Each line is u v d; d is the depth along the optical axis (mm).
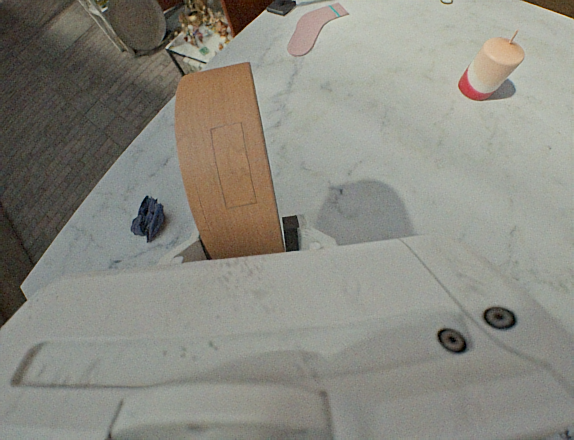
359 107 416
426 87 407
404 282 74
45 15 2702
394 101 409
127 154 473
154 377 57
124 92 1828
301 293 76
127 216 429
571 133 339
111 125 1737
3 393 52
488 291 63
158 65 1859
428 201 350
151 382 56
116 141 1671
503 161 346
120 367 60
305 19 506
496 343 51
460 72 406
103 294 83
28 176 1762
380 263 84
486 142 360
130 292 83
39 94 2098
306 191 385
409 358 55
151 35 1872
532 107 364
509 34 416
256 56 495
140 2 1673
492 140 359
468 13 447
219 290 81
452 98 393
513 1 441
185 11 2048
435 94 400
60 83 2077
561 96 360
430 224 340
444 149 368
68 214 1557
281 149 415
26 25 2735
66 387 55
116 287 86
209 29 1334
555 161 332
